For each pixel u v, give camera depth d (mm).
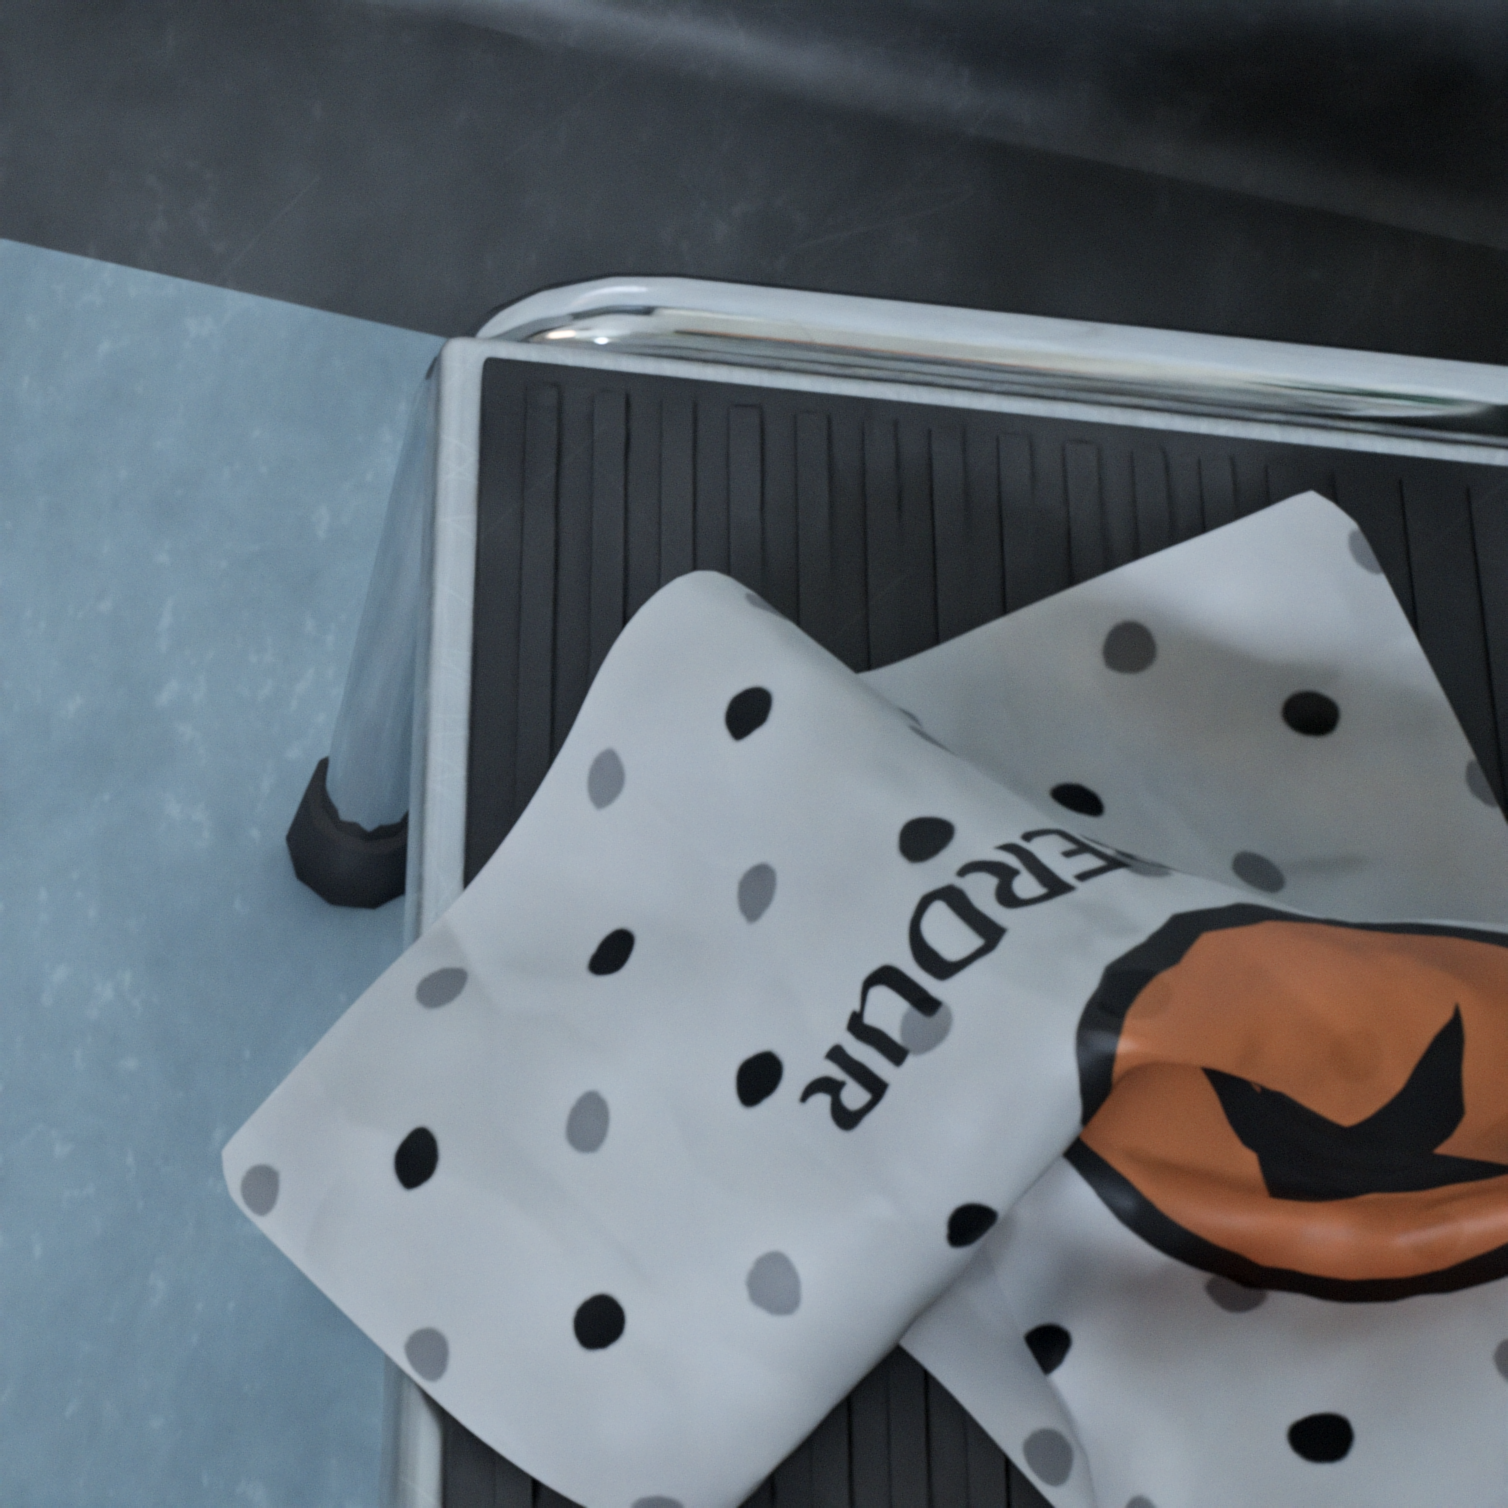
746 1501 552
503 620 626
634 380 652
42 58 935
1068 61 929
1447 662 631
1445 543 645
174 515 871
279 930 819
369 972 816
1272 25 905
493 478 640
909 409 652
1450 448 659
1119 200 933
